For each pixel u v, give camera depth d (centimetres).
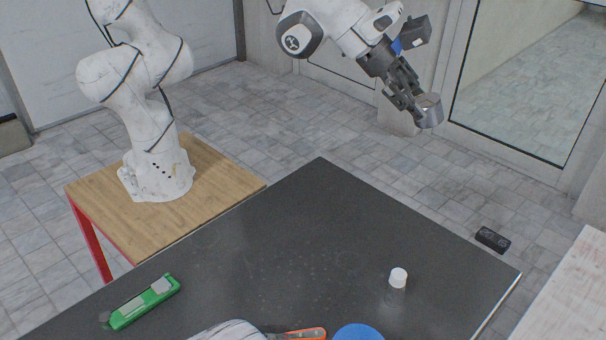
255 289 90.1
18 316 180.8
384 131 293.8
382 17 76.6
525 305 188.8
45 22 259.8
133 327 82.9
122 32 295.5
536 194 245.9
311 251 98.3
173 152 109.1
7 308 183.7
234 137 285.5
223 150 274.1
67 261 203.6
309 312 86.0
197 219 108.8
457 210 234.7
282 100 324.3
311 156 270.6
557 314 86.6
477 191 247.2
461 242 101.1
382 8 79.1
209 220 109.6
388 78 82.6
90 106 302.6
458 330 83.5
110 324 81.9
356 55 81.2
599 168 214.2
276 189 114.6
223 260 95.9
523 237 220.1
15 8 245.9
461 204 238.5
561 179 244.1
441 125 284.1
